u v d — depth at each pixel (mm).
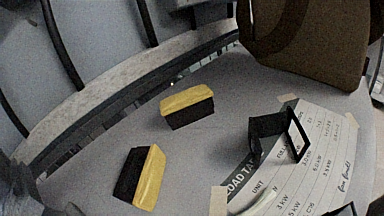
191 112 217
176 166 171
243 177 137
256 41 296
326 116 155
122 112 496
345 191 64
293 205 89
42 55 139
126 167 153
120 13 220
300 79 244
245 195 119
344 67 155
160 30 291
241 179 135
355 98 148
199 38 327
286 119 150
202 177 150
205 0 283
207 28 334
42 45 133
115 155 205
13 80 96
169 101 207
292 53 243
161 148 201
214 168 157
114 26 222
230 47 1074
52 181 156
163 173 165
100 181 163
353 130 112
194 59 377
